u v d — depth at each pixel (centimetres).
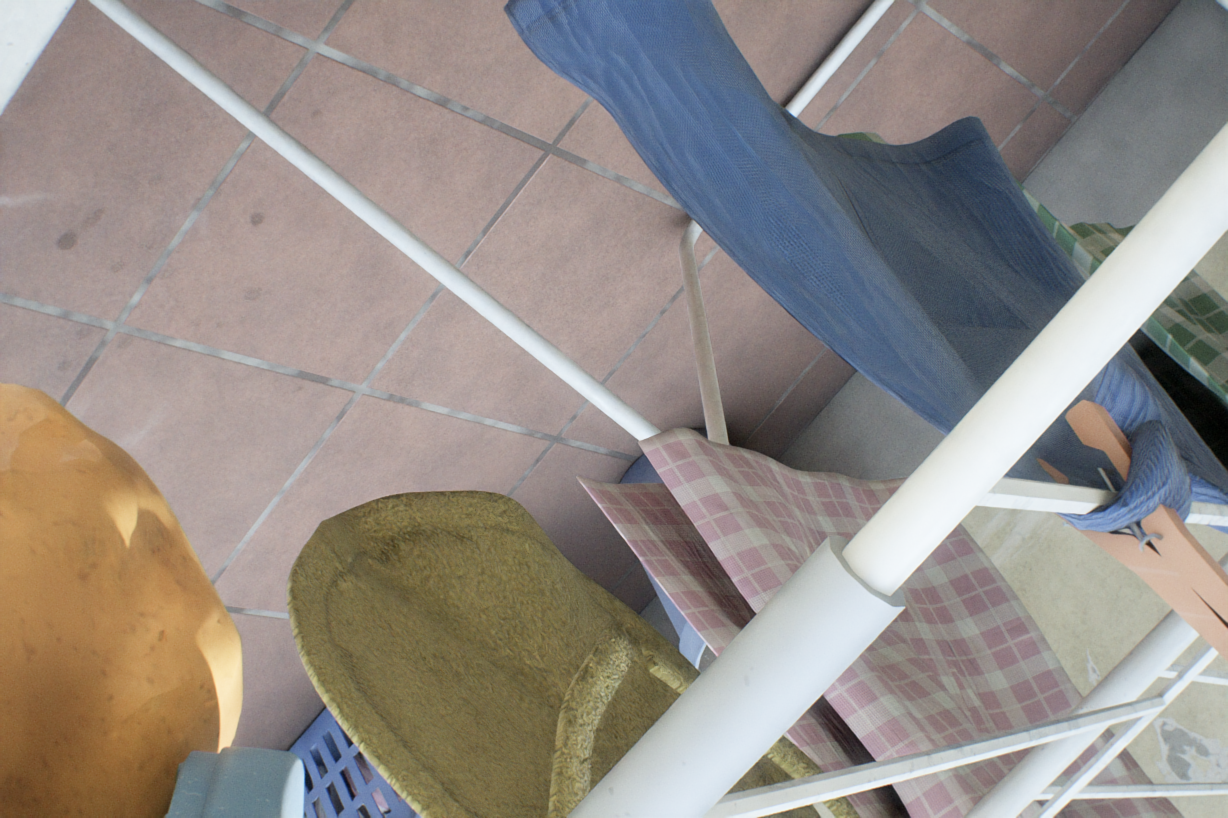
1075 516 38.3
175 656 18.5
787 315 211.7
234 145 150.2
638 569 233.5
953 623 104.5
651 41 42.3
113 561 18.3
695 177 41.6
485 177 169.1
